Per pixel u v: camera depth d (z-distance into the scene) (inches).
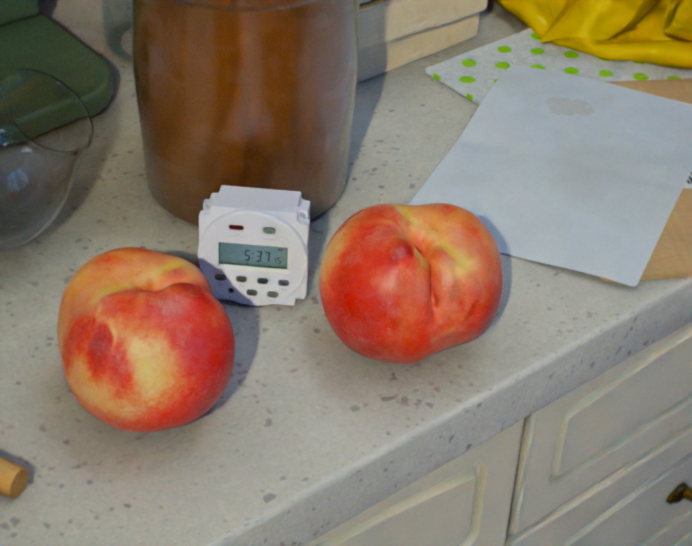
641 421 36.32
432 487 31.52
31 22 39.19
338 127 32.51
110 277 26.90
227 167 31.80
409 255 27.72
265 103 30.77
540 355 30.11
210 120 31.05
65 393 28.71
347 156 33.93
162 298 26.28
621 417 35.47
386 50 38.97
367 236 28.16
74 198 34.12
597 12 39.64
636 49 39.16
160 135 32.18
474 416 29.23
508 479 33.30
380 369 29.60
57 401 28.52
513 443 32.56
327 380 29.28
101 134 36.40
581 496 36.47
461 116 37.67
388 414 28.53
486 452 31.97
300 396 28.87
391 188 34.89
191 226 33.37
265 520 26.31
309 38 30.30
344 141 33.19
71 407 28.40
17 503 26.32
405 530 31.44
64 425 27.99
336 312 28.40
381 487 28.32
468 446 29.70
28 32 38.74
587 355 30.99
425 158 36.00
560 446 34.26
